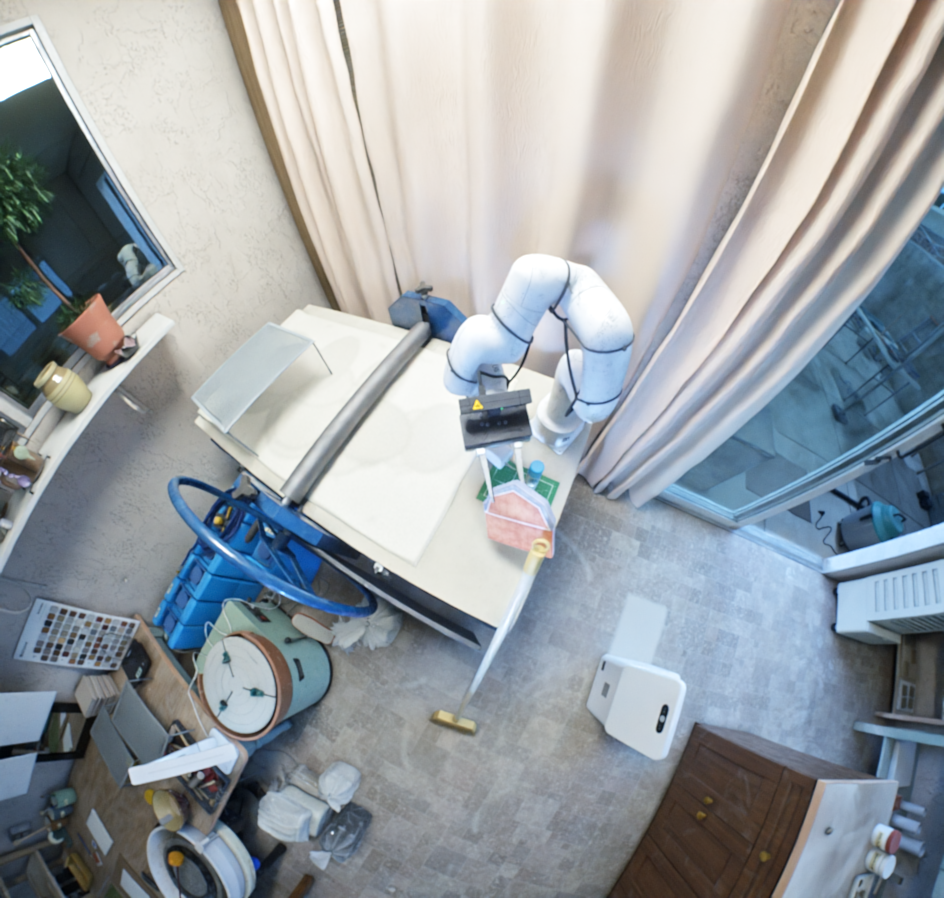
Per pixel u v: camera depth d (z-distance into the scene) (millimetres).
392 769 952
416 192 666
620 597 1362
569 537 1530
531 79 383
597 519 1574
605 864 637
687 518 1552
